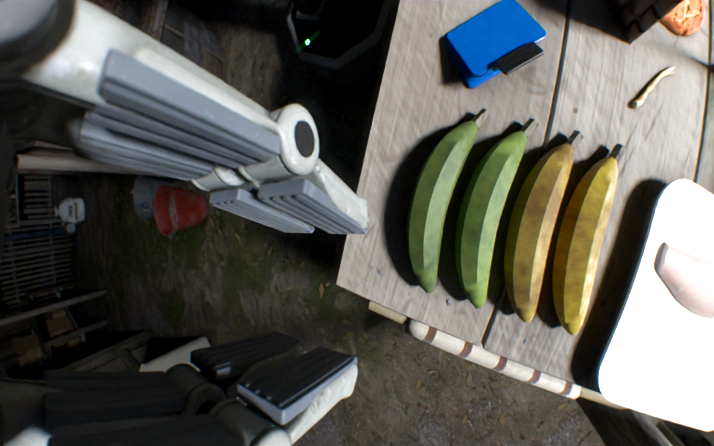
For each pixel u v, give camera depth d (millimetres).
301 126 55
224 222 1468
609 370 191
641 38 158
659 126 163
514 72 211
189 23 1115
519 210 203
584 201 177
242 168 60
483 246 206
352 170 1149
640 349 184
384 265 278
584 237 175
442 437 1122
